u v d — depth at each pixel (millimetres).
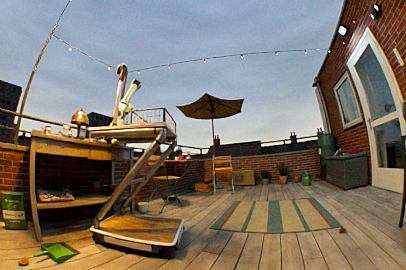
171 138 1378
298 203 1558
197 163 4074
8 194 505
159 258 765
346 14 1040
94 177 1542
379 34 599
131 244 781
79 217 1195
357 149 1505
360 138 1530
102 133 987
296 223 1044
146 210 1710
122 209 1256
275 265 579
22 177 751
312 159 2976
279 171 3167
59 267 390
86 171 1459
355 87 1493
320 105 3303
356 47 1143
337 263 367
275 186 2923
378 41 665
